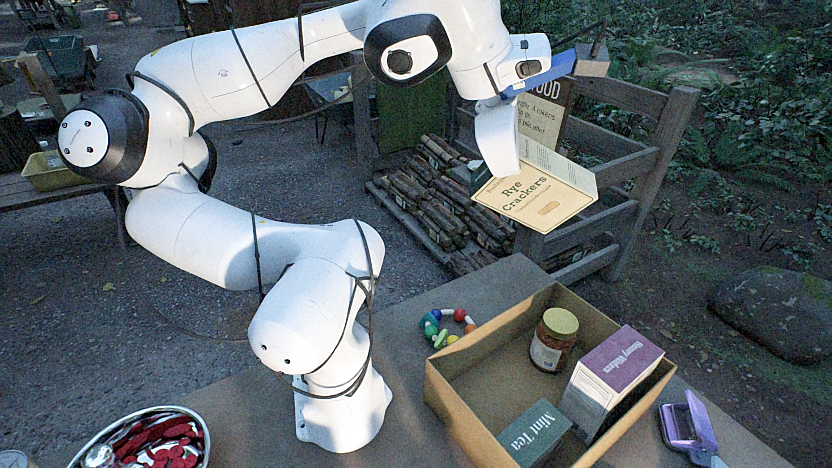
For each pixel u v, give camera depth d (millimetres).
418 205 2786
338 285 507
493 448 610
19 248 2617
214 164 651
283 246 551
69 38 5358
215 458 694
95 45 7096
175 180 561
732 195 3088
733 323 2169
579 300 839
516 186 680
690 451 701
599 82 2128
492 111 559
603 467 694
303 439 716
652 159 1939
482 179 697
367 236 588
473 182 727
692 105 1809
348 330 526
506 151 537
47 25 8486
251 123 685
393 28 468
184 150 574
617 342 692
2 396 1795
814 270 2581
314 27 571
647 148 1924
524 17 6209
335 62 4370
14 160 3395
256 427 739
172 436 707
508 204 720
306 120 4479
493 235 2397
